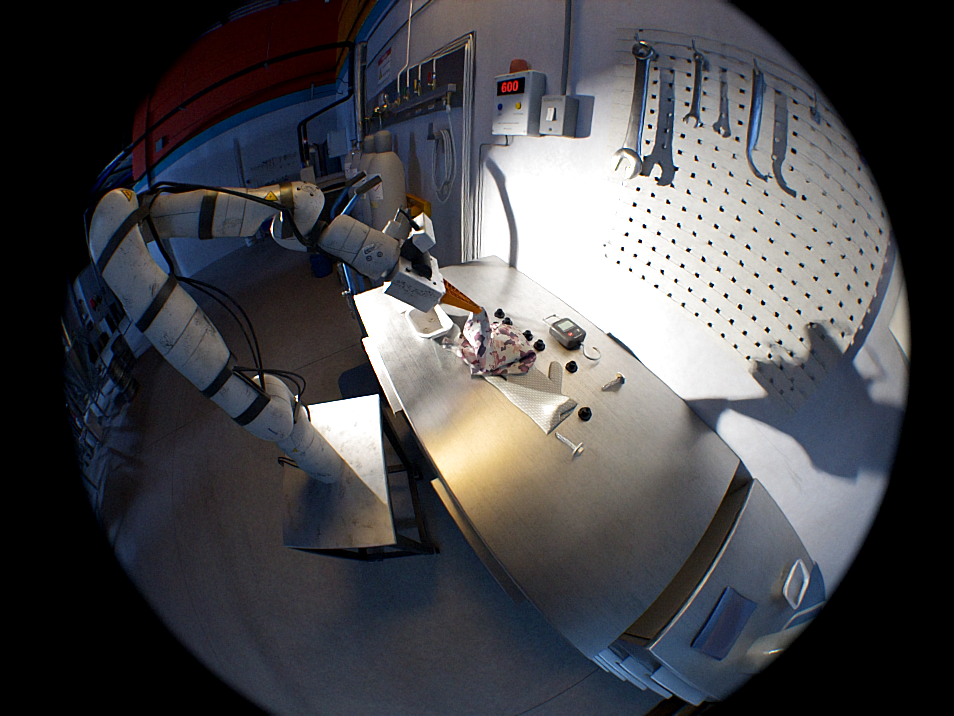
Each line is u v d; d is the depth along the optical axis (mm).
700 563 310
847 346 127
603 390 587
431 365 625
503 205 896
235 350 1814
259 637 351
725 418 457
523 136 661
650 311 581
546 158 640
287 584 696
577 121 492
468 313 772
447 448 479
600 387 593
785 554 180
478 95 699
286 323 2104
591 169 544
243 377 280
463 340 684
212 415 1302
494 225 993
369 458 603
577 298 787
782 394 290
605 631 222
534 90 487
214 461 1059
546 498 413
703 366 490
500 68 551
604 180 504
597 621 240
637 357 665
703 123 241
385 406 1562
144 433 897
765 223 240
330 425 657
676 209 394
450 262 1470
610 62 310
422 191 1430
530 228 835
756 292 307
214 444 1146
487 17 408
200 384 215
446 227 1347
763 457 357
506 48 476
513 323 747
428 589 848
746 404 398
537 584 302
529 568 324
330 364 1777
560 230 731
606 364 647
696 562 327
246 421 292
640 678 166
